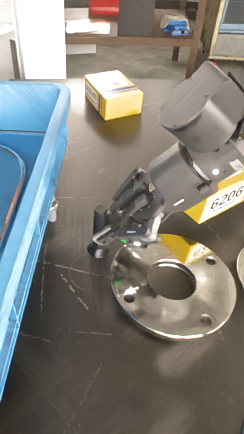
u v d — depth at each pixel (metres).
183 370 0.387
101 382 0.383
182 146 0.395
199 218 0.484
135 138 0.738
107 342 0.416
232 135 0.345
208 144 0.335
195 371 0.385
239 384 0.371
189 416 0.351
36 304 0.458
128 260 0.480
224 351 0.400
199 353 0.400
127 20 1.904
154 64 2.575
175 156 0.379
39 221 0.404
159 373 0.386
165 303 0.430
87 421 0.354
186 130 0.322
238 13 2.164
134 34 1.950
